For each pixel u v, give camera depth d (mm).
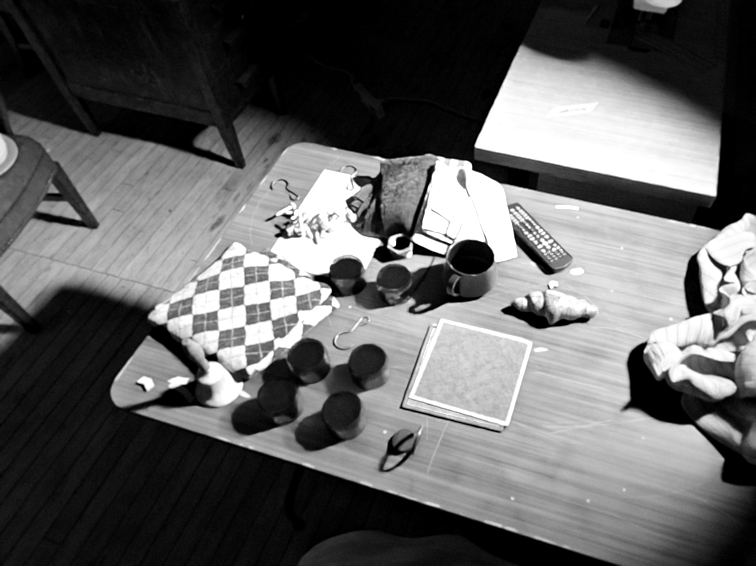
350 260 1164
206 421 1008
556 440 990
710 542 896
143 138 2573
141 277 2121
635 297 1166
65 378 1881
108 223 2276
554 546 895
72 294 2076
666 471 960
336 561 1279
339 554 1317
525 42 1656
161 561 1563
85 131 2600
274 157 2503
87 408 1820
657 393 1042
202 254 2187
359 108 2703
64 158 2495
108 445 1750
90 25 2073
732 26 3134
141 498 1660
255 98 2744
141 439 1762
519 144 1398
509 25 3128
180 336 1079
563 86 1535
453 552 1294
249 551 1578
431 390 1036
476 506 926
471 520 918
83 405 1826
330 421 965
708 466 965
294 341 1089
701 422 1001
